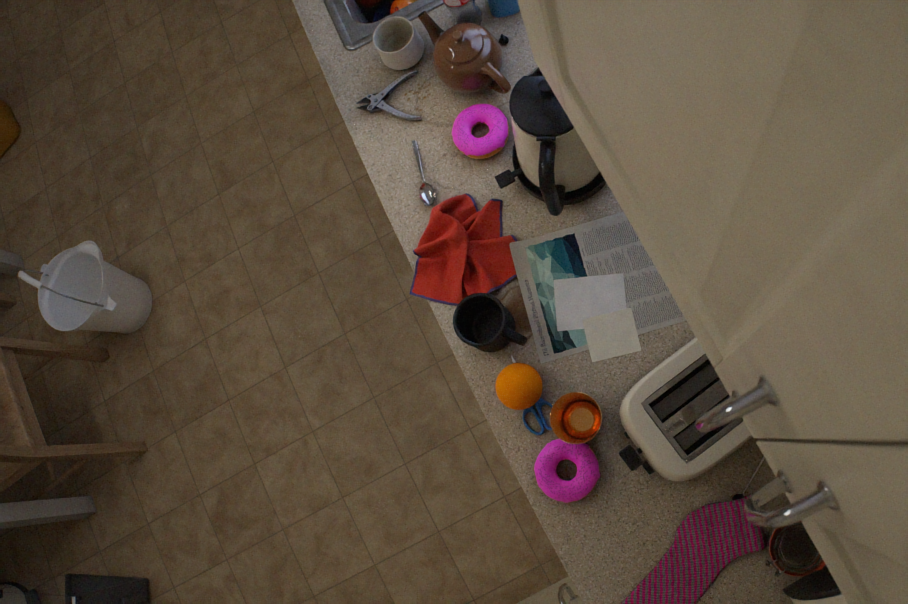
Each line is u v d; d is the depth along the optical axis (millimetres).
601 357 1135
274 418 2031
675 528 1080
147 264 2140
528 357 1138
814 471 409
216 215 2167
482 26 1263
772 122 210
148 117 2251
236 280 2121
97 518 1974
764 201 262
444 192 1198
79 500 1923
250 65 2277
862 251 193
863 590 478
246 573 1938
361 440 2014
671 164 360
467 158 1209
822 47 160
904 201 156
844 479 348
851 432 294
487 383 1131
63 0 2379
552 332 1144
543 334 1144
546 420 1117
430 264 1157
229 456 2010
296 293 2108
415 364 2056
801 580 1045
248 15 2321
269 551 1951
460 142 1180
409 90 1239
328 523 1967
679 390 1004
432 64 1249
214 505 1980
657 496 1090
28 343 1754
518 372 1061
